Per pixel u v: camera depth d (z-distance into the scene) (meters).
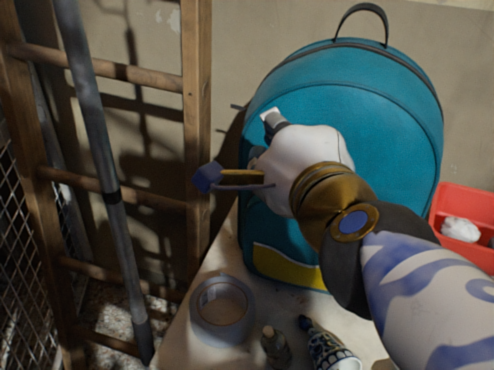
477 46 0.863
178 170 1.326
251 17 0.967
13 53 0.877
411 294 0.231
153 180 1.389
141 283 1.139
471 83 0.908
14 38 0.889
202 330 0.773
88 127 0.509
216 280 0.835
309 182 0.360
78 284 1.624
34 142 1.007
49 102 1.323
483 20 0.834
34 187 1.044
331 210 0.307
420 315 0.221
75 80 0.472
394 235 0.264
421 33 0.879
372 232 0.272
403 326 0.227
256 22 0.970
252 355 0.784
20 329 1.664
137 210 1.507
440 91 0.936
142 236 1.590
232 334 0.769
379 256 0.257
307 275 0.803
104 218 1.595
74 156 1.438
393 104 0.628
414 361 0.218
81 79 0.469
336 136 0.413
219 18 0.991
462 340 0.201
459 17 0.843
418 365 0.216
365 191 0.336
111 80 1.197
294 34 0.959
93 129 0.509
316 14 0.919
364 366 0.775
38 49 0.863
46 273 1.199
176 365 0.770
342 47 0.689
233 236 0.969
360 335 0.814
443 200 1.001
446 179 1.059
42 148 1.036
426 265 0.239
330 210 0.308
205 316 0.835
